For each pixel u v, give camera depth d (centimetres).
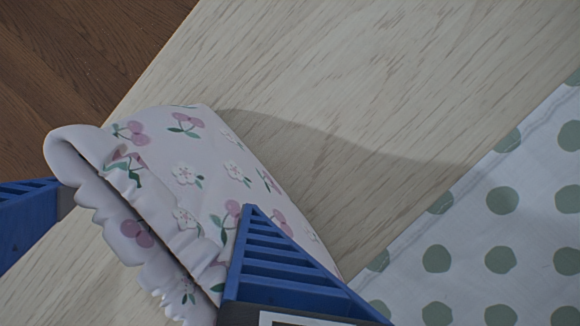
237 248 9.2
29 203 10.0
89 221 22.4
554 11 17.7
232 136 18.7
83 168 11.3
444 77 18.7
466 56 18.4
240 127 20.4
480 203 19.0
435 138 19.1
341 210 20.2
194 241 11.5
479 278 19.5
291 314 6.8
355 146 19.7
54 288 23.2
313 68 19.5
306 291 7.8
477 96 18.6
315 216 20.4
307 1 19.2
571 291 18.9
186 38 20.3
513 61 18.2
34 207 10.3
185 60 20.5
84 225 22.5
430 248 19.7
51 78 101.9
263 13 19.6
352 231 20.2
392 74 19.0
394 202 19.7
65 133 10.8
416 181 19.4
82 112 101.7
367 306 7.5
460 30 18.4
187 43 20.3
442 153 19.1
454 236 19.4
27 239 10.2
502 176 18.8
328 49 19.3
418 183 19.4
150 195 10.9
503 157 18.7
